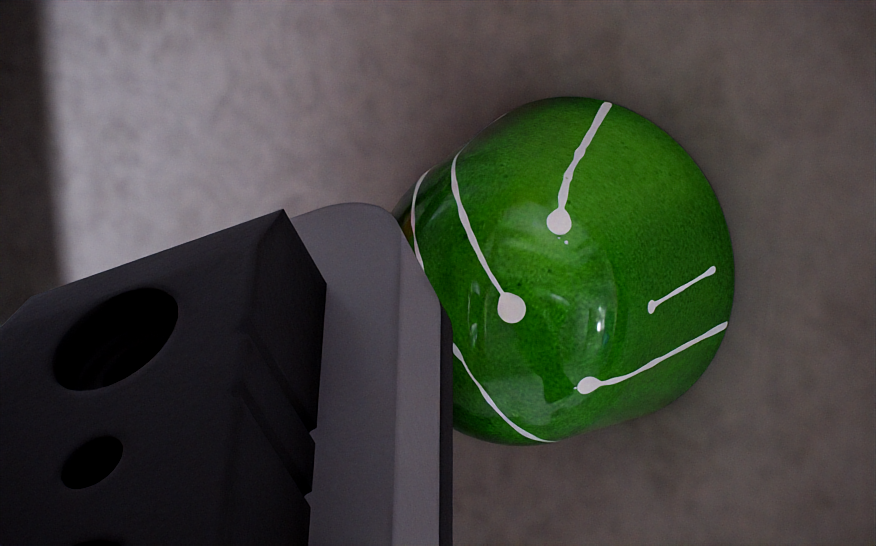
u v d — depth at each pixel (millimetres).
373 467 97
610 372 175
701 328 184
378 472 97
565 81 191
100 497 92
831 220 181
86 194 220
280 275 103
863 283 181
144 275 104
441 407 106
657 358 180
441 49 196
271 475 93
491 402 176
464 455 204
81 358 103
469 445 203
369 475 97
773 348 186
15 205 225
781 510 189
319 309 106
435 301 111
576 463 198
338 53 202
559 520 200
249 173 210
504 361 174
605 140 182
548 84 192
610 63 188
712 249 183
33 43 220
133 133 216
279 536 92
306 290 105
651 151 184
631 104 188
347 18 200
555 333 173
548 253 172
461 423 180
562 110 187
